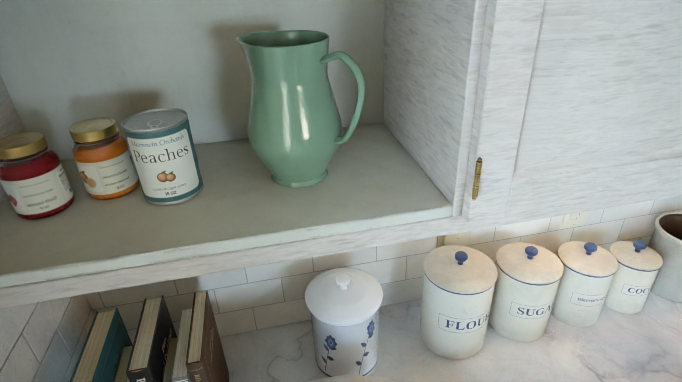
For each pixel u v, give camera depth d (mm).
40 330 721
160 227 558
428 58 592
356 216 563
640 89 524
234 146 775
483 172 534
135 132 552
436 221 583
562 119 521
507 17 443
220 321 1010
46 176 568
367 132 808
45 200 575
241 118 786
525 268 922
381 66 795
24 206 569
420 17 599
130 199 624
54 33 660
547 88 499
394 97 762
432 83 590
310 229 546
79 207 609
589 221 1111
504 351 968
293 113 560
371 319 851
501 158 529
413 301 1111
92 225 568
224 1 688
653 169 594
